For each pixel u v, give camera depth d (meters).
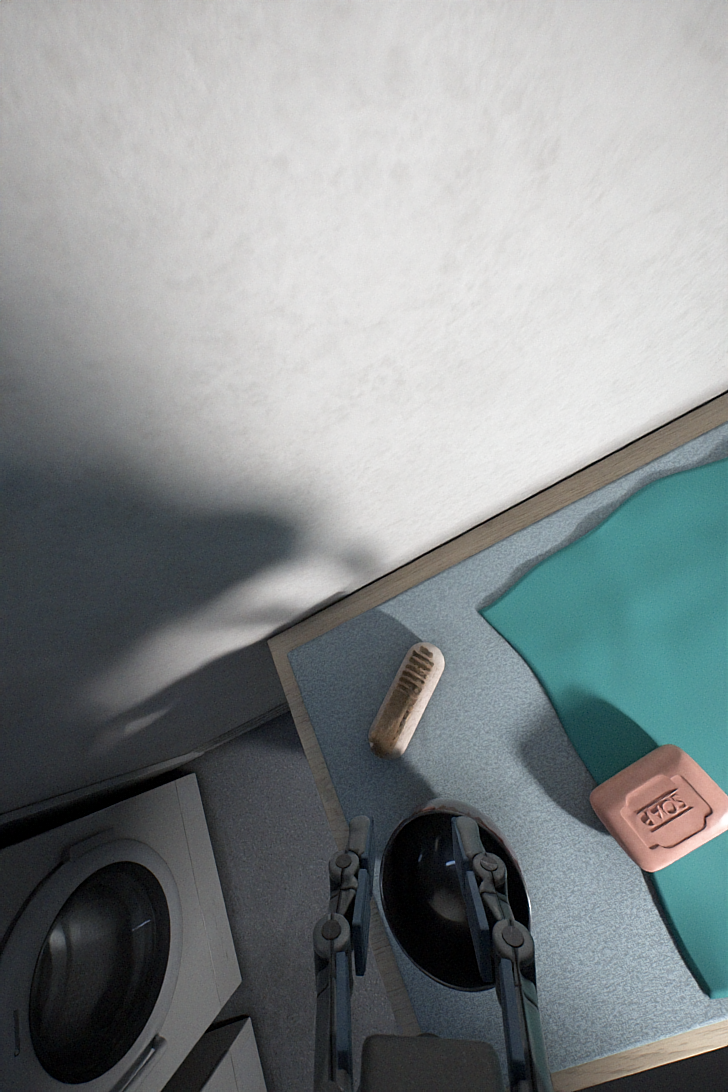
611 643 0.371
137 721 0.604
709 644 0.348
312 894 1.157
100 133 0.088
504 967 0.134
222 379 0.154
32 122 0.082
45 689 0.346
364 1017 1.035
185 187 0.101
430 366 0.196
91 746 0.621
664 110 0.135
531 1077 0.109
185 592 0.298
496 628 0.406
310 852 1.191
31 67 0.077
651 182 0.158
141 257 0.110
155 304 0.121
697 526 0.377
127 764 0.961
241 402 0.167
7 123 0.081
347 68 0.095
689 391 0.374
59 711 0.412
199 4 0.079
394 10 0.090
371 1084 0.082
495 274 0.165
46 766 0.610
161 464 0.178
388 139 0.110
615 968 0.309
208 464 0.191
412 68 0.100
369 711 0.424
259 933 1.171
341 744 0.423
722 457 0.389
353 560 0.389
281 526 0.272
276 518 0.260
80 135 0.087
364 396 0.195
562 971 0.318
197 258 0.116
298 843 1.209
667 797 0.306
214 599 0.331
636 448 0.428
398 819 0.386
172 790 1.246
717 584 0.359
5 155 0.085
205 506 0.218
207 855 1.241
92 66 0.080
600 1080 0.302
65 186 0.092
